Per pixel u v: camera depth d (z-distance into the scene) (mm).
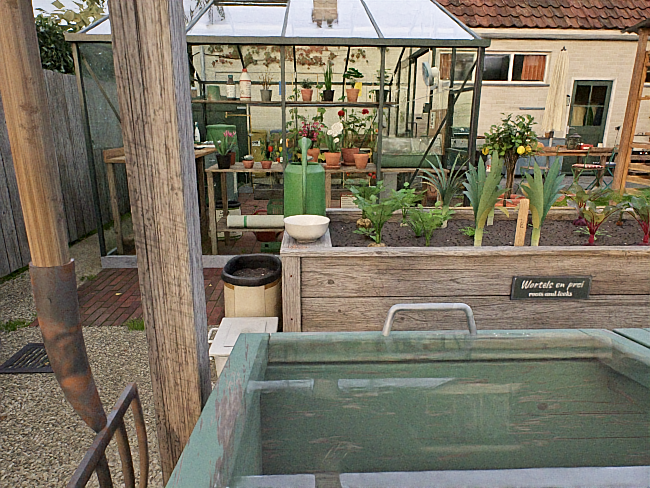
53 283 444
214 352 1820
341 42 3222
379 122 3444
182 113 473
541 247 1742
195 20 3660
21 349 2370
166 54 441
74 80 4359
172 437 563
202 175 4346
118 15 430
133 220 485
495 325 1808
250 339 576
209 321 2728
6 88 392
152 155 467
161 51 440
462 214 2468
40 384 2077
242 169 3618
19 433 1754
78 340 475
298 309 1738
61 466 1589
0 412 1878
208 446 334
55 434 1740
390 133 7388
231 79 3424
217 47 8983
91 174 3464
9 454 1638
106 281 3381
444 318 1790
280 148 6837
